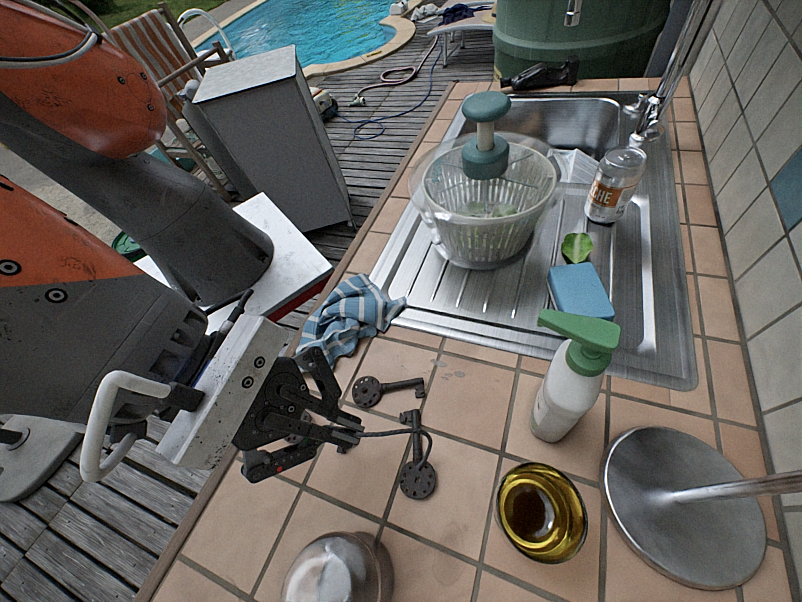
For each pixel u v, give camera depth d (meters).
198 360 0.231
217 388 0.181
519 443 0.390
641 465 0.348
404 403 0.441
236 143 1.503
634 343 0.443
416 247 0.615
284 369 0.290
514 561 0.329
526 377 0.435
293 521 0.380
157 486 1.321
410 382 0.446
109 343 0.185
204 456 0.175
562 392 0.281
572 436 0.386
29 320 0.163
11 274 0.159
